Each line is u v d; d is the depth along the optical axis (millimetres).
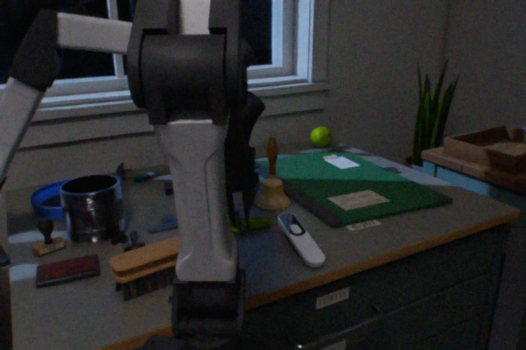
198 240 460
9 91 756
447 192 1086
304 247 804
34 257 826
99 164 1290
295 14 1540
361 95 1672
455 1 1718
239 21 376
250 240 871
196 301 506
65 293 718
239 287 515
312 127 1608
